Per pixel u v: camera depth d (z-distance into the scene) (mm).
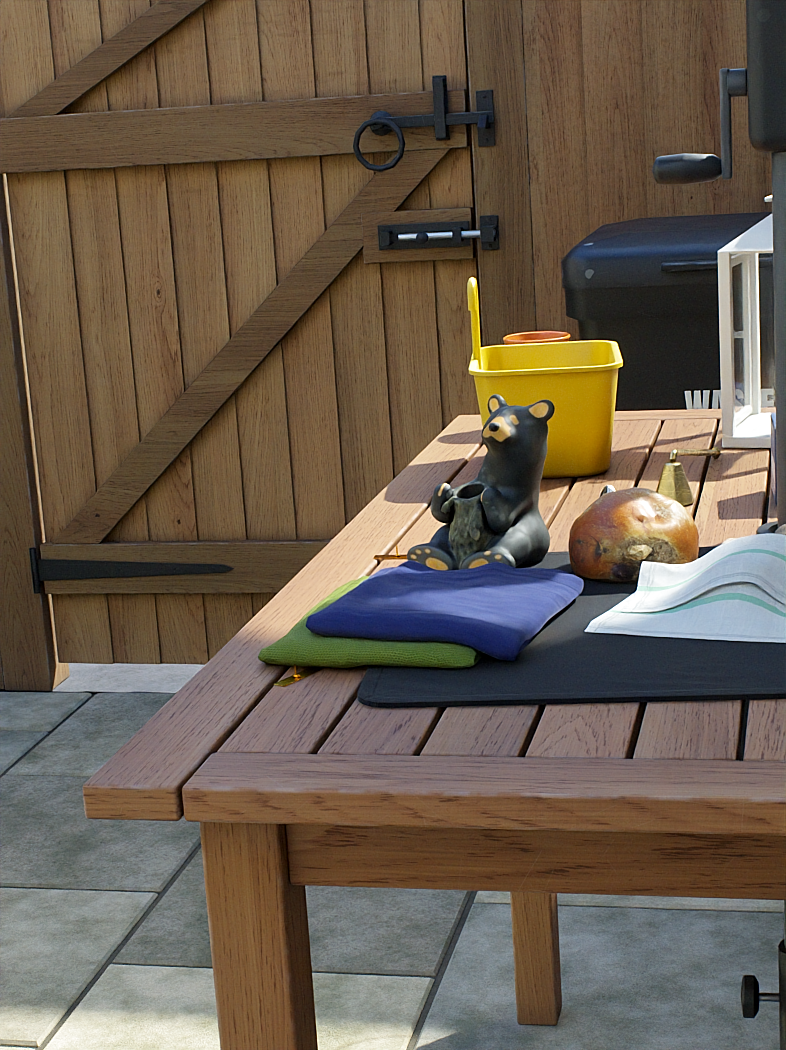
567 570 1459
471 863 1097
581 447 1802
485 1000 2335
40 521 3656
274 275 3429
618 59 3195
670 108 3194
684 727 1101
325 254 3377
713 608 1292
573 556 1425
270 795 1045
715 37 3149
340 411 3469
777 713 1115
